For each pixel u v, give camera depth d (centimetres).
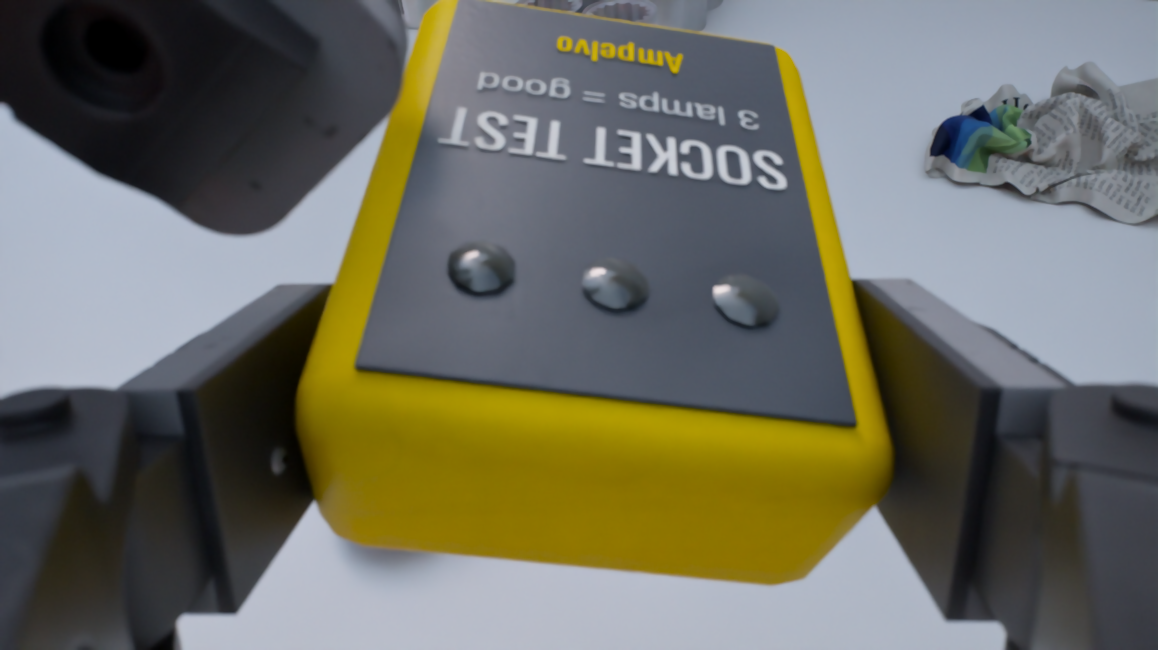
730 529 7.9
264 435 7.6
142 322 34.5
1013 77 45.0
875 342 8.4
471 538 8.3
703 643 21.6
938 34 50.3
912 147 40.2
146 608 5.9
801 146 10.4
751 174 9.6
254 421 7.3
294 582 24.1
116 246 39.4
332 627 22.9
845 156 40.1
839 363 7.9
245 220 6.0
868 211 36.3
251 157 5.7
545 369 7.3
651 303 8.0
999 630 21.2
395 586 23.7
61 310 35.7
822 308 8.3
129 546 5.7
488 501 7.7
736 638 21.6
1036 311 30.4
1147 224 33.9
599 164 9.4
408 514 8.0
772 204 9.3
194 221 5.9
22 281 37.7
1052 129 37.4
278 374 7.9
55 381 32.0
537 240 8.4
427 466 7.2
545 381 7.2
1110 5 51.4
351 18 5.1
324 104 5.5
